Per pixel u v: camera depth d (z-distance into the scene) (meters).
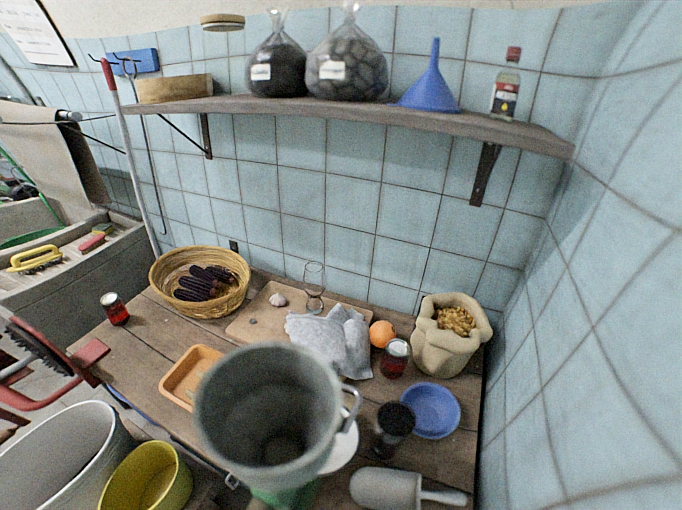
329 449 0.252
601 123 0.389
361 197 0.748
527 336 0.525
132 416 1.205
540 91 0.471
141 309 0.825
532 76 0.464
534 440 0.360
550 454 0.316
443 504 0.439
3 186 1.515
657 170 0.267
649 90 0.309
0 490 0.660
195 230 1.095
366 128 0.653
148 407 0.564
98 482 0.666
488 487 0.445
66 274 0.886
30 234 1.379
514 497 0.362
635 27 0.372
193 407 0.235
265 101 0.479
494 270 0.700
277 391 0.354
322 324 0.709
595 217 0.365
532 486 0.332
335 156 0.718
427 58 0.525
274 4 0.569
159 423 0.540
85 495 0.650
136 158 1.038
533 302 0.545
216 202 0.967
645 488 0.214
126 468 0.703
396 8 0.494
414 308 0.863
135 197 1.174
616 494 0.232
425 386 0.624
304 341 0.671
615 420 0.243
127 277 1.151
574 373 0.322
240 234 0.998
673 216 0.238
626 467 0.227
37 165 1.022
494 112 0.443
